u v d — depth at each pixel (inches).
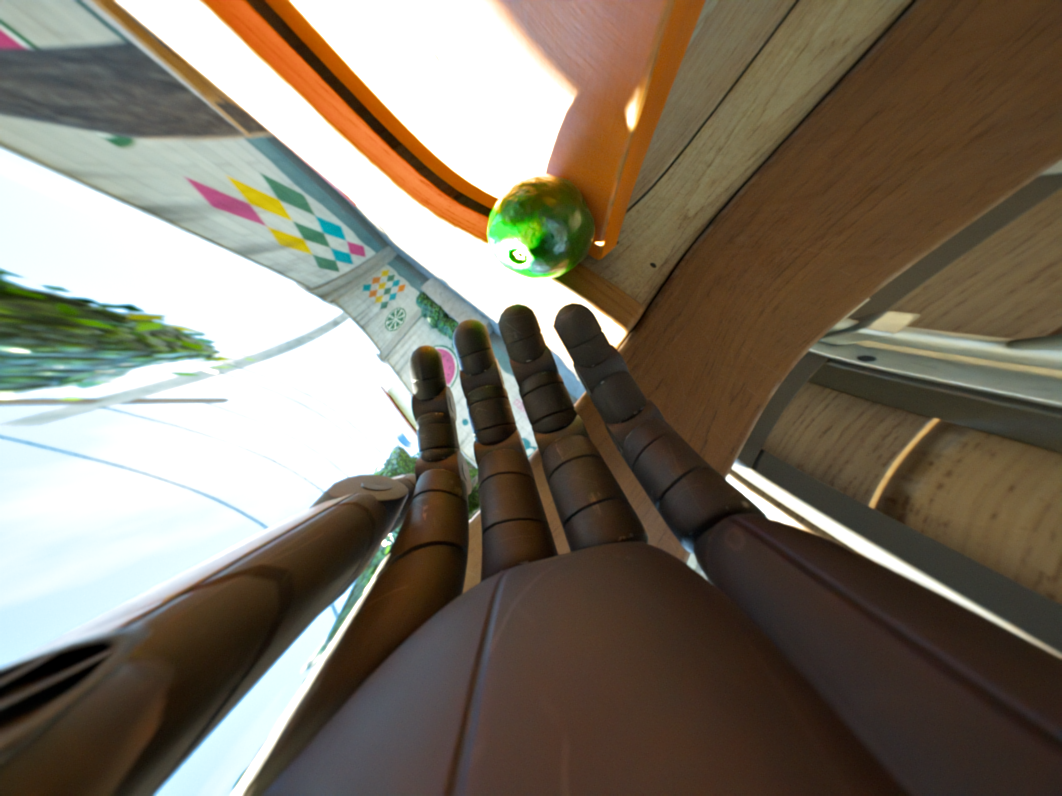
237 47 10.42
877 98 9.28
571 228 4.75
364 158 9.23
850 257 7.69
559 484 3.58
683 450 2.86
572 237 4.92
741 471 8.35
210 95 103.82
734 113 10.59
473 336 5.39
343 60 9.12
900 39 9.74
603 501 2.98
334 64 9.71
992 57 9.14
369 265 258.22
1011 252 11.46
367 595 2.52
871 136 8.91
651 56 3.64
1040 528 8.80
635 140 4.22
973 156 8.32
